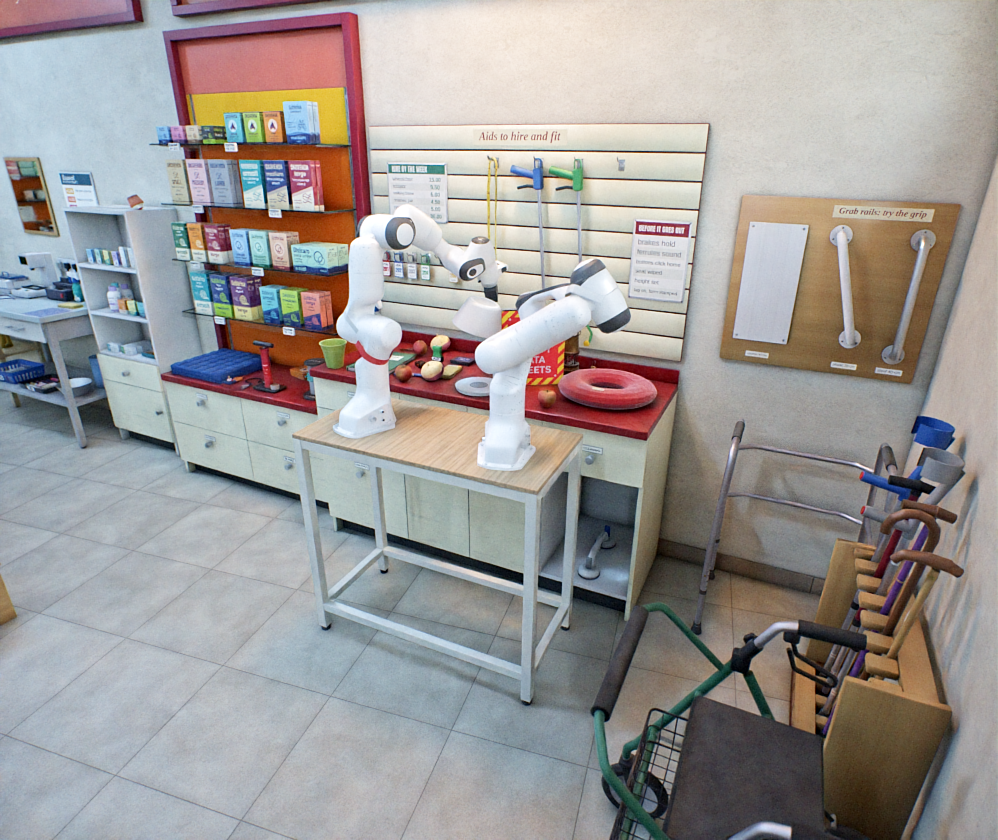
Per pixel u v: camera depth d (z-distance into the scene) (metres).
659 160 2.251
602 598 2.503
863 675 1.643
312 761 1.835
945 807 1.328
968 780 1.242
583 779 1.796
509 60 2.372
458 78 2.482
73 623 2.359
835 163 2.042
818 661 2.130
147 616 2.404
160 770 1.796
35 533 2.920
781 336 2.282
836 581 2.000
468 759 1.852
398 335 1.964
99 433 3.998
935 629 1.611
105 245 3.599
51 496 3.242
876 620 1.617
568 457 1.960
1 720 1.944
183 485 3.381
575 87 2.305
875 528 2.406
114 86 3.288
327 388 2.655
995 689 1.202
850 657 1.827
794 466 2.457
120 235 3.669
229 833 1.631
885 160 1.981
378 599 2.531
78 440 3.761
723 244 2.280
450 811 1.700
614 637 2.349
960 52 1.812
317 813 1.687
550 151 2.418
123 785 1.751
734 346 2.376
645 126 2.231
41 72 3.488
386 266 2.889
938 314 2.067
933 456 1.589
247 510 3.153
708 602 2.546
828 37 1.932
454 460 1.878
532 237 2.565
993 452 1.446
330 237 3.004
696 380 2.505
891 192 2.004
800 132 2.053
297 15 2.685
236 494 3.302
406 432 2.065
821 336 2.231
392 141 2.681
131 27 3.098
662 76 2.169
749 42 2.025
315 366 2.906
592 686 2.124
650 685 2.131
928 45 1.837
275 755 1.851
